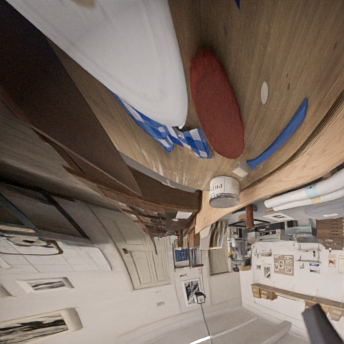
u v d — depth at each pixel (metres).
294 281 3.496
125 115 0.264
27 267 2.428
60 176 1.966
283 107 0.226
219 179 0.363
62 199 2.503
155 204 0.806
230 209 0.648
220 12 0.184
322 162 0.271
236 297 5.556
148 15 0.123
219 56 0.197
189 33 0.192
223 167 0.326
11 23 0.182
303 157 0.303
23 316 2.493
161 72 0.137
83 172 0.695
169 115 0.156
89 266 2.608
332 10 0.191
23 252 2.408
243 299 5.669
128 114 0.261
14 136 1.563
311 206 0.719
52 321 2.583
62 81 0.194
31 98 0.164
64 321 2.624
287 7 0.184
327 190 0.358
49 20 0.141
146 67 0.138
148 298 3.133
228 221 1.191
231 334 3.645
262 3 0.182
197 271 4.243
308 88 0.219
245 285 5.365
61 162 1.705
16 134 1.534
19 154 1.776
